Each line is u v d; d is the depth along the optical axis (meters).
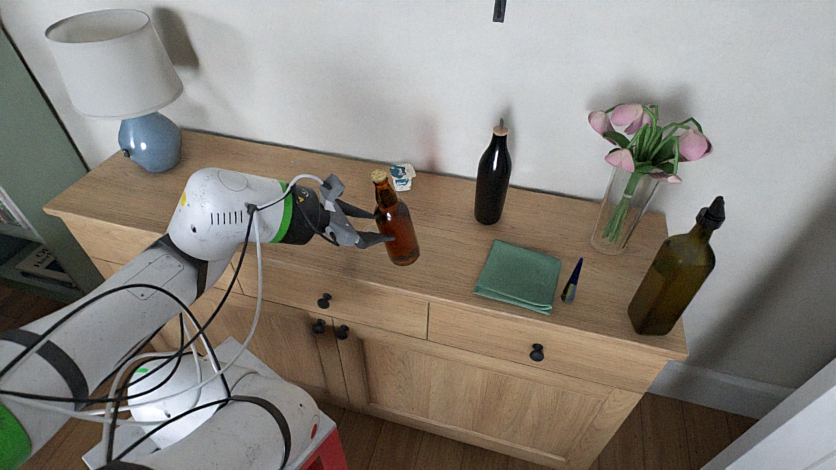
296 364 1.418
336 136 1.310
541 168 1.194
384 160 1.320
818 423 0.880
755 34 0.868
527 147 1.164
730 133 1.003
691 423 1.599
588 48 0.967
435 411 1.371
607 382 1.021
